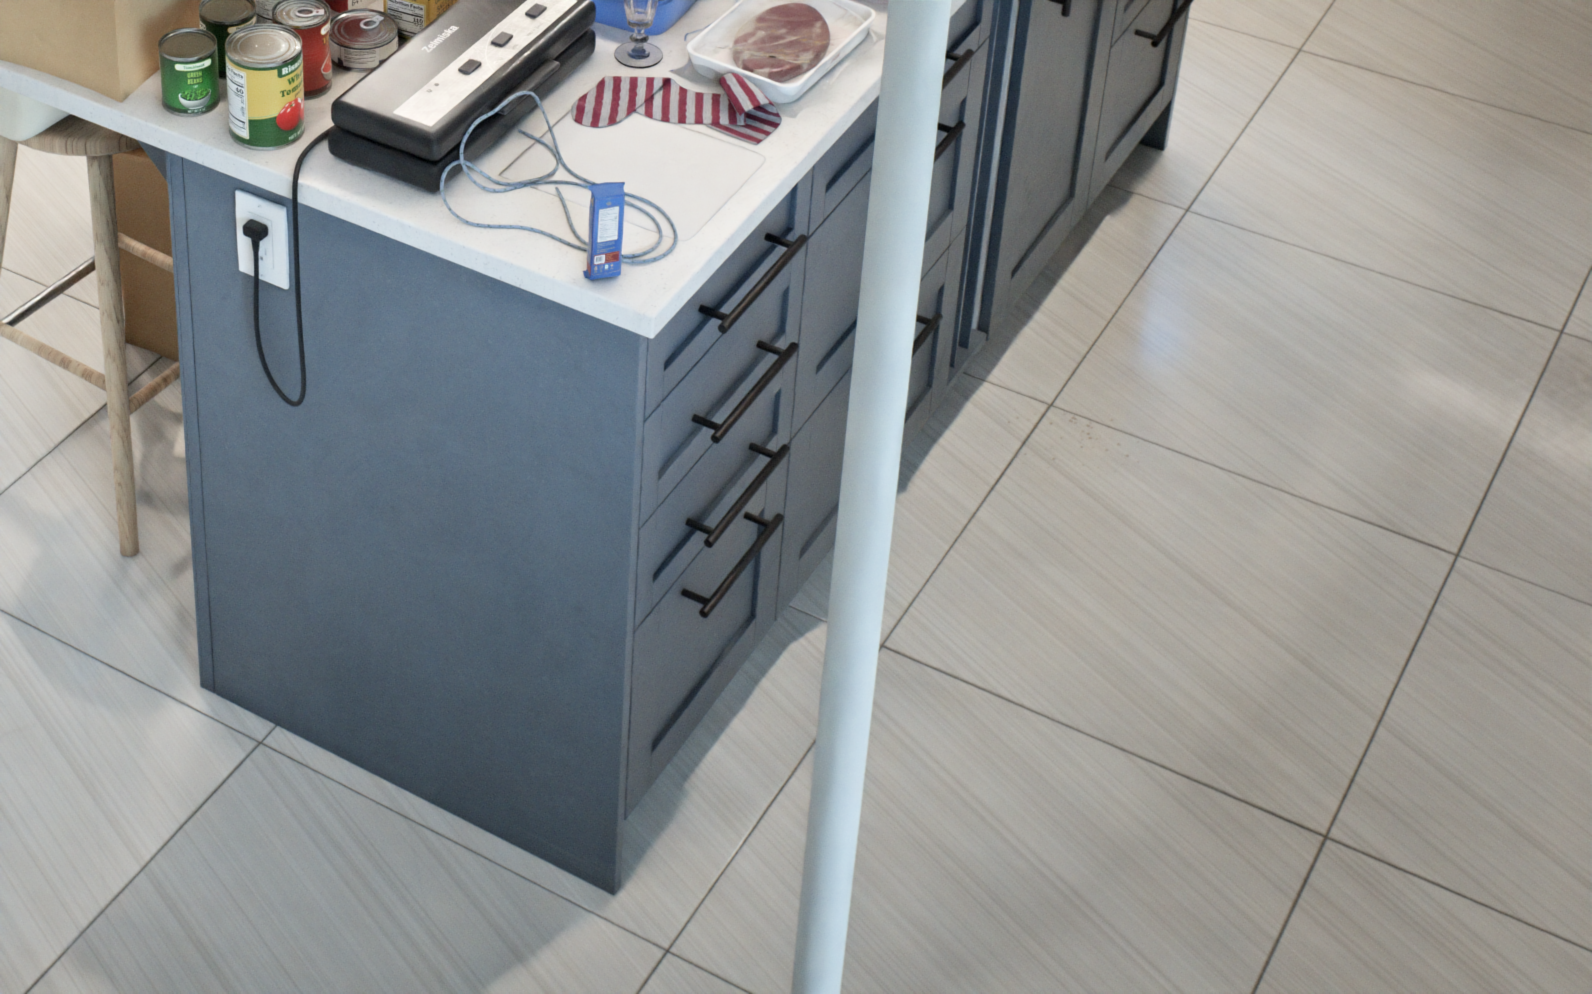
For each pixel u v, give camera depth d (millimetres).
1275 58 4880
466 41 3069
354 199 2941
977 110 3623
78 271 3988
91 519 3851
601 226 2768
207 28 3128
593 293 2791
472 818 3353
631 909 3244
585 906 3249
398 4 3204
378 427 3126
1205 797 3387
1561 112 4717
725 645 3378
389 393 3088
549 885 3276
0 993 3148
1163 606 3677
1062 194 4159
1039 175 4014
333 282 3059
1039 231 4105
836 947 560
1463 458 3933
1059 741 3470
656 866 3300
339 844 3335
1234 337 4184
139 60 3135
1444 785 3398
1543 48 4899
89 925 3234
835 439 3525
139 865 3309
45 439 4003
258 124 3006
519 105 3045
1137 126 4414
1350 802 3376
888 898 3254
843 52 3158
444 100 2962
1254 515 3833
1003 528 3815
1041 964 3169
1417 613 3661
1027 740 3472
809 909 556
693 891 3266
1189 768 3426
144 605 3700
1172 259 4361
